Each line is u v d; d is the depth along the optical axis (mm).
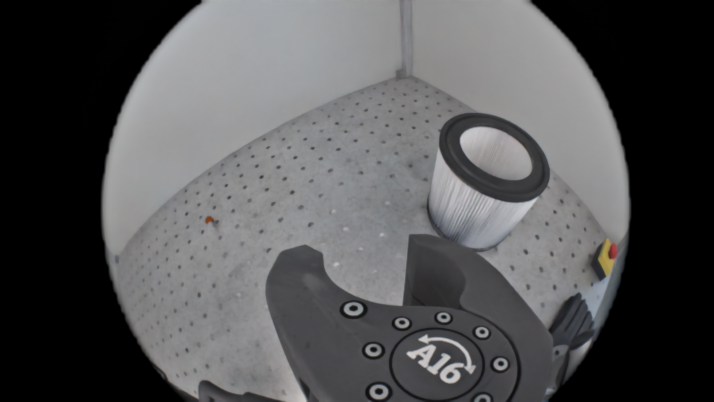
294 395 279
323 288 73
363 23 544
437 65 638
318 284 75
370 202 473
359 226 445
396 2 522
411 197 470
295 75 571
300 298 67
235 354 318
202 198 536
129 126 304
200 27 288
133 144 352
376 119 626
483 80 527
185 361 293
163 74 307
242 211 495
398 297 364
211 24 305
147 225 513
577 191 418
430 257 106
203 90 433
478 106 604
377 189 489
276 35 446
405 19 566
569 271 332
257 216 482
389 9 536
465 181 272
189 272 416
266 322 354
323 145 585
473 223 330
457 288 82
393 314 61
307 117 682
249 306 372
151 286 394
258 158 590
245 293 386
